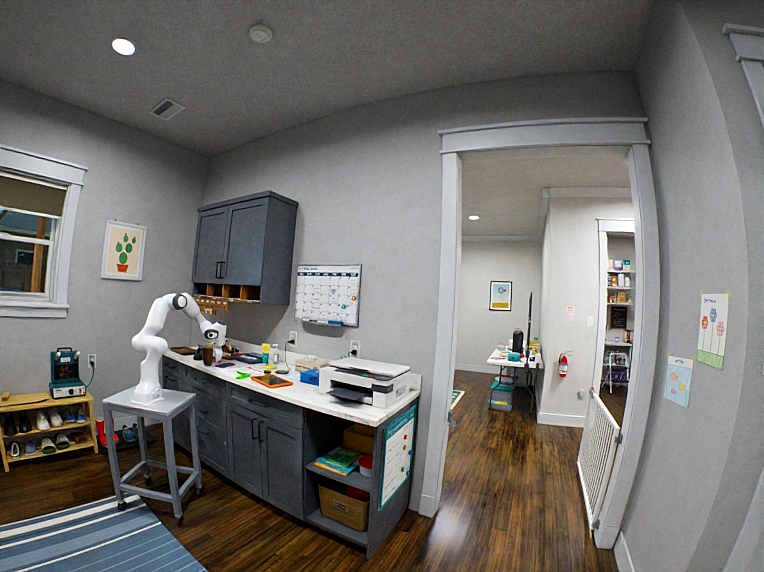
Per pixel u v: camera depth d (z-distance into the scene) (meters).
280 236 2.350
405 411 1.734
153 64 1.589
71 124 1.831
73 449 1.701
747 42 0.531
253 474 1.787
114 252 2.358
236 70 1.797
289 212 2.425
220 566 1.176
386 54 1.680
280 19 1.373
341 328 2.234
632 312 5.157
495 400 4.259
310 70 1.851
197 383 2.087
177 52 1.524
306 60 1.746
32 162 1.586
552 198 3.601
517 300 6.298
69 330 1.993
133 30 1.244
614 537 1.248
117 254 2.387
